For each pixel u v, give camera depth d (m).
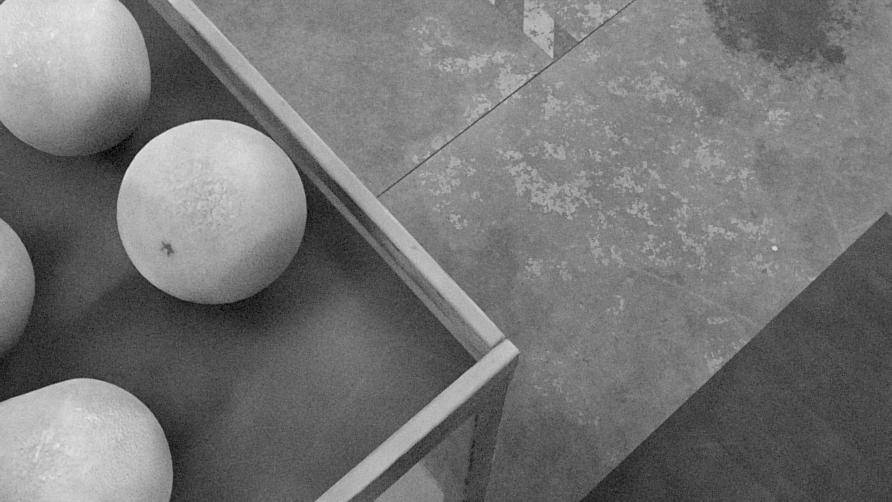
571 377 1.289
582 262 1.357
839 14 1.530
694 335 1.313
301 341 0.569
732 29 1.519
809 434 1.250
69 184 0.612
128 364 0.563
